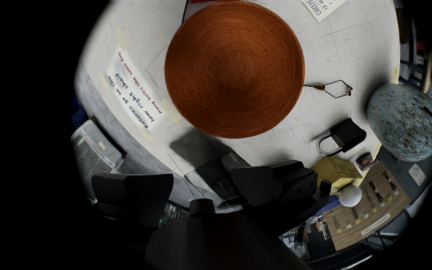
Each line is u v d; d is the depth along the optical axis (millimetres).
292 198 56
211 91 126
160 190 65
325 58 130
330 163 224
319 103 168
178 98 94
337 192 255
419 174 693
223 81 130
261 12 64
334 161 234
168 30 92
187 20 57
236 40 102
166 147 187
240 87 136
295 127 188
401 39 420
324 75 144
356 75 145
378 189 1201
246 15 72
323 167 236
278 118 113
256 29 88
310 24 106
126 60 94
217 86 129
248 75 129
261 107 131
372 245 3251
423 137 54
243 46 109
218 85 129
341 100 169
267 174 72
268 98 129
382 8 74
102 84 96
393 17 76
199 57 101
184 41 75
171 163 213
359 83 153
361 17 93
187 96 105
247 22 81
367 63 133
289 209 59
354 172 249
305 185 61
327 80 148
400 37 419
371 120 161
